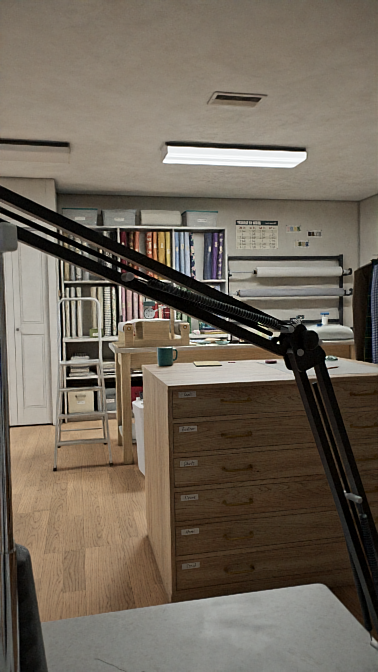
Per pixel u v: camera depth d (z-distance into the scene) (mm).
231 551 2124
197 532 2090
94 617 781
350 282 7017
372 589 582
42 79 3173
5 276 5463
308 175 5578
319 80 3262
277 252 6784
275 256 6720
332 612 783
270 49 2861
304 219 6842
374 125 4095
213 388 2079
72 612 2119
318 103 3625
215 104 3567
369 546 559
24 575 284
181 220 6504
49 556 2602
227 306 466
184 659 685
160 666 673
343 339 4488
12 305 5483
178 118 3843
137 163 4986
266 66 3057
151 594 2236
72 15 2503
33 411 5573
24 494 3492
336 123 4026
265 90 3389
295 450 2164
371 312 2707
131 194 6301
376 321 2700
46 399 5596
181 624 759
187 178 5589
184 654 694
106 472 3921
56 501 3348
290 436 2157
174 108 3653
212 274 6356
